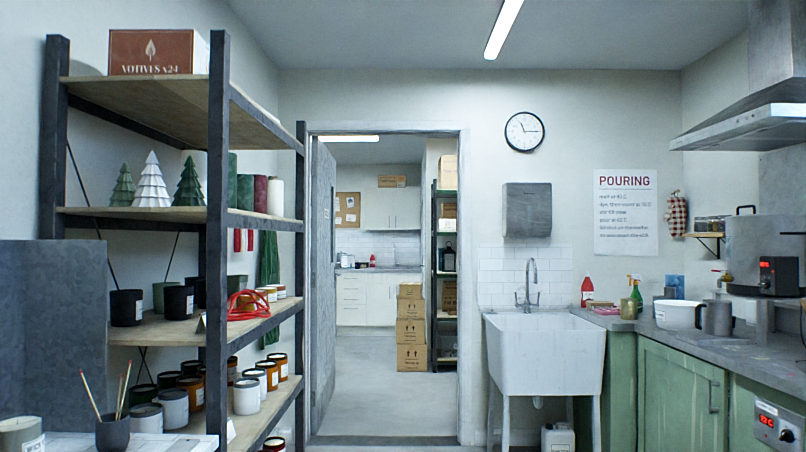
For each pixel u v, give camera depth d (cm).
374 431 314.9
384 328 630.6
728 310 186.6
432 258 502.0
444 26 239.2
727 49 252.0
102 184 126.1
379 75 299.3
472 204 296.9
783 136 188.1
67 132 112.4
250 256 247.8
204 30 189.6
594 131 297.2
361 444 293.8
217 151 101.7
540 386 234.6
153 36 110.1
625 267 295.0
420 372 456.1
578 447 275.5
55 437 94.5
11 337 94.3
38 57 102.7
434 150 506.6
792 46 180.6
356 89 299.3
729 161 251.9
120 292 115.9
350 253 684.3
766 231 180.9
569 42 257.6
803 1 181.4
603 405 240.6
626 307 239.8
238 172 229.9
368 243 684.4
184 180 109.1
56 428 97.3
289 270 297.1
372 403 369.3
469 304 293.9
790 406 135.8
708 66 269.0
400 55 277.7
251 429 128.2
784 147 213.1
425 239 517.9
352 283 625.9
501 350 235.7
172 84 106.0
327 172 358.6
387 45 263.2
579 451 273.8
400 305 462.1
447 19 231.4
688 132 213.6
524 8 219.6
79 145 116.8
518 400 293.8
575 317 278.5
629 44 259.0
